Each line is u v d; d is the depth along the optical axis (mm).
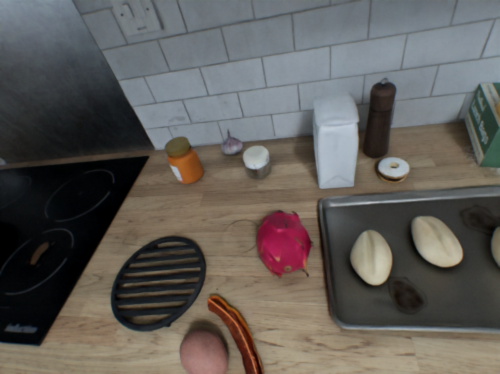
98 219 667
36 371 445
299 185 620
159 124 780
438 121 673
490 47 548
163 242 565
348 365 367
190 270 520
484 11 508
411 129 678
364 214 529
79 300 522
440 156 596
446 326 362
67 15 597
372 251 431
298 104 686
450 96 627
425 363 353
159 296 495
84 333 474
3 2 594
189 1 551
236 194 639
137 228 626
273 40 586
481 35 535
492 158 534
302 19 551
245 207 605
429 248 427
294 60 610
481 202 497
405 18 529
